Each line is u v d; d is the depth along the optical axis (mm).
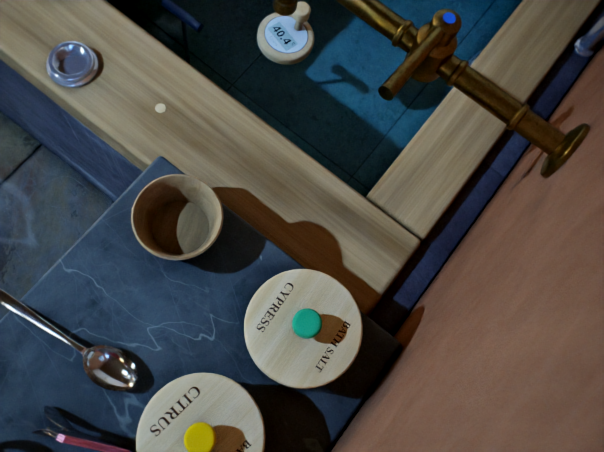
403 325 774
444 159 843
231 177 801
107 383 609
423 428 397
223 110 827
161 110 817
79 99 809
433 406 411
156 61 838
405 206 817
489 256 592
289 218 794
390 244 799
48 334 624
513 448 262
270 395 631
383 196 818
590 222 384
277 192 802
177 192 660
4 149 1320
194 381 562
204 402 557
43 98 949
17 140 1329
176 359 631
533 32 921
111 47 836
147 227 649
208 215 665
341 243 792
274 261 672
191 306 648
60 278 641
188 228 665
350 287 776
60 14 842
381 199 816
